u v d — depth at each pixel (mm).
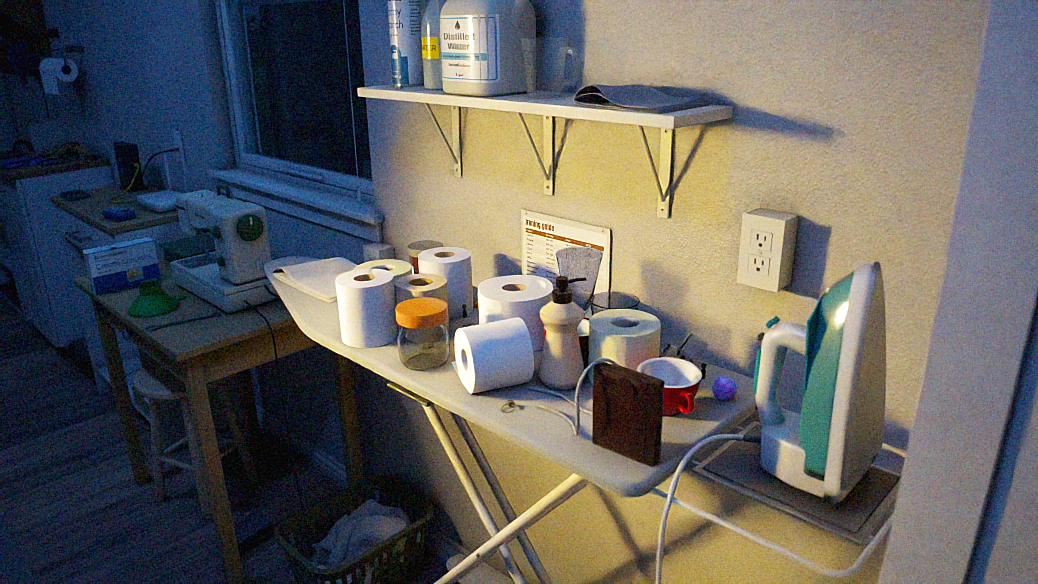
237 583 2033
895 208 1027
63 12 3306
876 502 893
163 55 2624
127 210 2441
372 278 1349
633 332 1130
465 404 1127
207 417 1854
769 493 918
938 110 954
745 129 1155
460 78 1343
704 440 982
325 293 1576
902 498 662
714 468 972
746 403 1112
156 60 2679
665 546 1516
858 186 1055
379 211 1917
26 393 3118
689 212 1267
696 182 1242
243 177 2392
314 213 2129
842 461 848
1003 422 585
